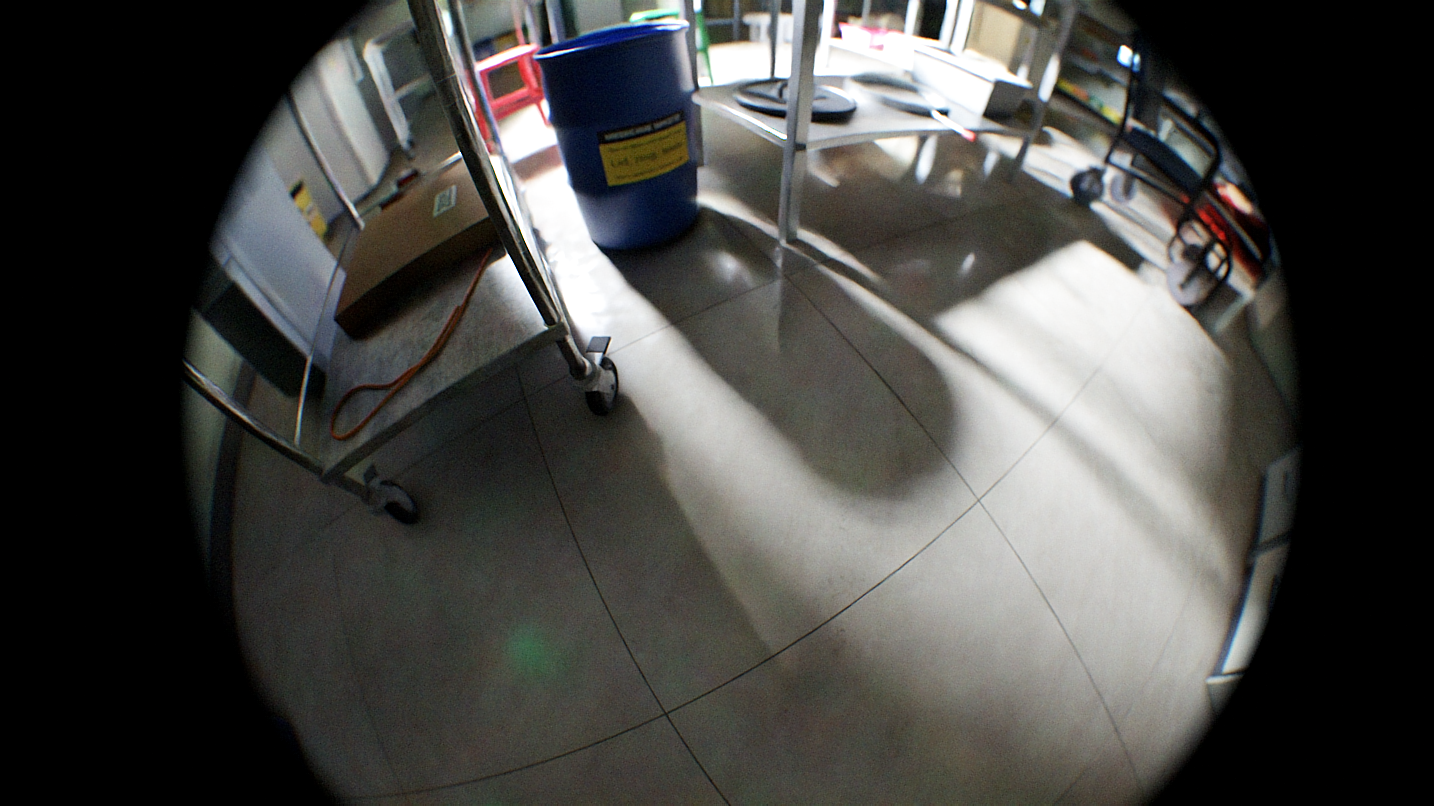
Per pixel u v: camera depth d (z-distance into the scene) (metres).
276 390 0.727
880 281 0.836
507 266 0.511
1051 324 0.799
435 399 0.409
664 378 0.710
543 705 0.445
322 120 0.803
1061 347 0.764
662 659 0.491
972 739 0.410
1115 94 2.512
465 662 0.462
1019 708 0.423
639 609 0.525
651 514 0.593
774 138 0.701
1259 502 0.506
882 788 0.386
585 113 0.557
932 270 0.864
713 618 0.521
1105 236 1.078
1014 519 0.578
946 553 0.558
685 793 0.392
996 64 1.536
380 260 0.487
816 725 0.444
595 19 2.205
